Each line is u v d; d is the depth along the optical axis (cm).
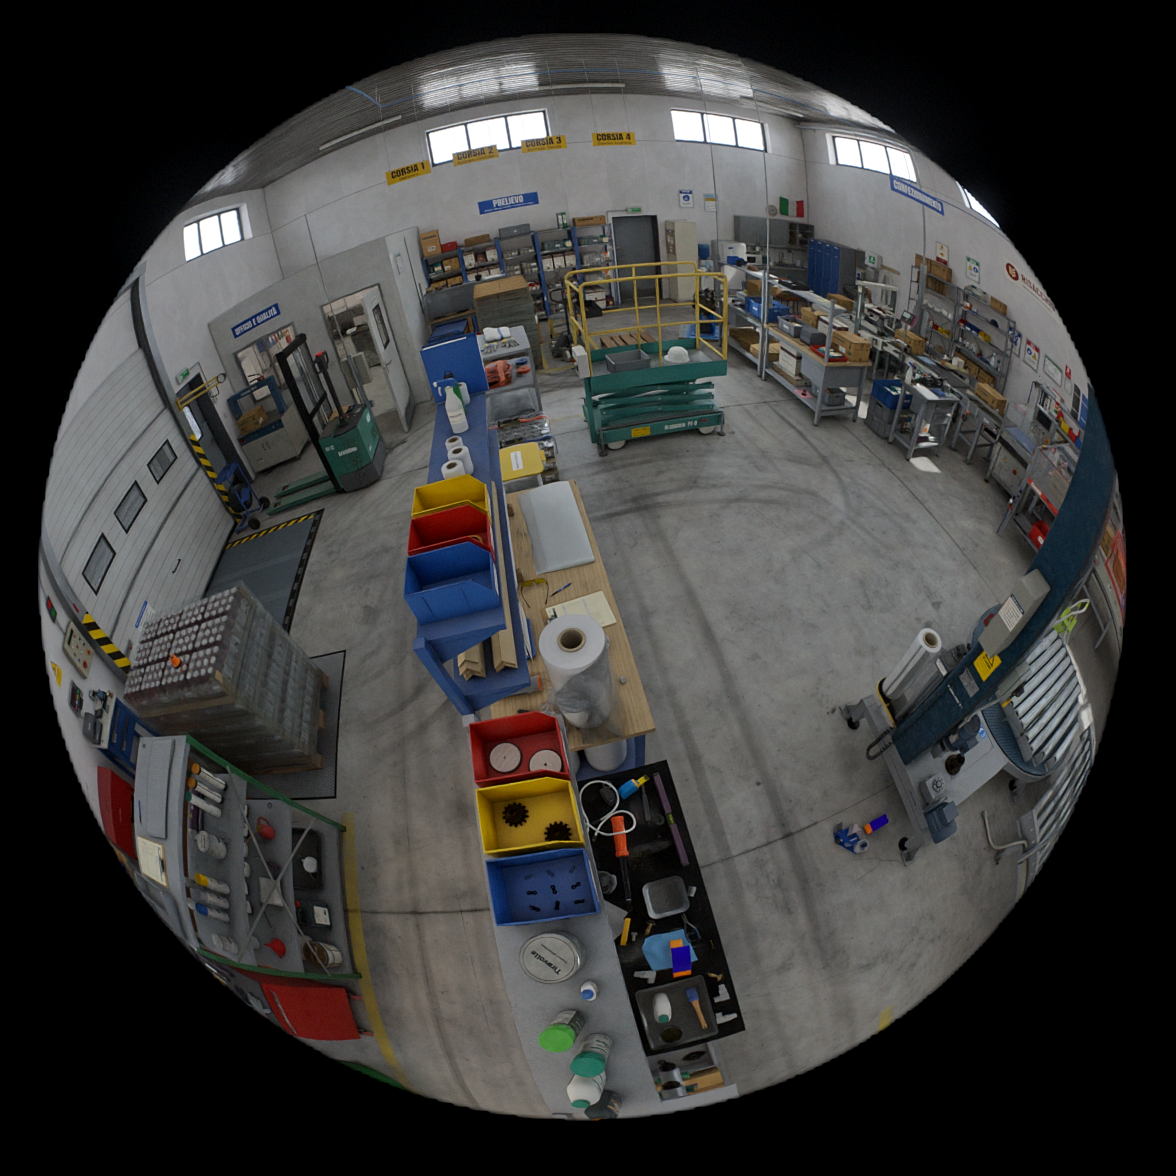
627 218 759.3
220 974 77.3
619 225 770.2
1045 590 89.8
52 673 122.0
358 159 507.5
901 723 198.0
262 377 497.7
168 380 333.7
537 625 224.2
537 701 196.5
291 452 572.0
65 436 147.3
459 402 184.7
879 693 218.2
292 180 480.8
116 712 201.7
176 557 362.9
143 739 129.8
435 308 652.1
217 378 360.4
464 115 493.9
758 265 806.9
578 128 563.7
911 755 184.7
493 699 148.1
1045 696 173.4
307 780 263.1
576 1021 55.7
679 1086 61.9
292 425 563.9
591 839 155.1
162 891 71.5
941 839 149.2
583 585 237.9
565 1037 46.8
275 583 406.3
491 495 158.9
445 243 701.6
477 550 127.9
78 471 191.9
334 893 198.0
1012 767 165.0
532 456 318.4
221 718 212.6
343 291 475.4
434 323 672.5
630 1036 56.9
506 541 189.5
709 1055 121.4
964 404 389.8
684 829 153.2
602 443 462.7
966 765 178.0
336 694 311.4
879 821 198.0
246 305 431.2
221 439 505.1
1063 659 189.3
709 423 471.9
